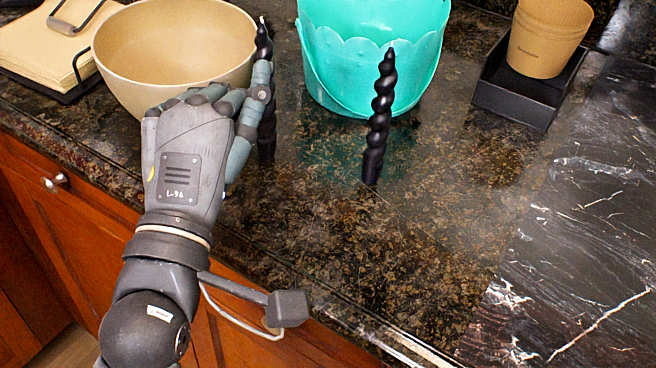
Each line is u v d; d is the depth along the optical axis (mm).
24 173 855
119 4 788
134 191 622
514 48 691
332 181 640
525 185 653
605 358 508
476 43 854
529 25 652
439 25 718
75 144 662
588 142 710
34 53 725
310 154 668
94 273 1016
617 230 612
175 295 401
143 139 442
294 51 813
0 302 1145
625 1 798
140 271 404
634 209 635
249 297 403
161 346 379
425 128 713
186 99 451
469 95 765
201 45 706
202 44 705
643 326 533
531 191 647
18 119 690
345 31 803
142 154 444
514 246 589
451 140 700
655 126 739
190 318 404
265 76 453
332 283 547
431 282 554
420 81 705
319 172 649
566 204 634
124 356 375
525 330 522
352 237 587
